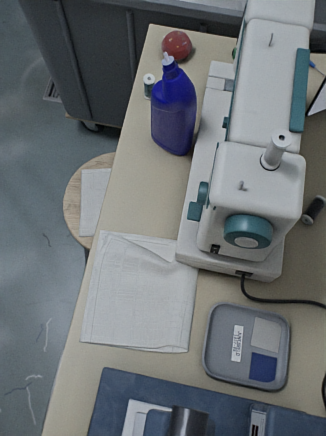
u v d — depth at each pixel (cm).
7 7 203.8
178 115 76.7
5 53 194.1
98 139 178.5
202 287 79.7
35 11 115.1
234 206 54.9
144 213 84.9
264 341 75.7
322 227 84.1
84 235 113.9
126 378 70.5
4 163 174.1
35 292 155.4
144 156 89.4
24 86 187.7
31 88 187.3
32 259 159.8
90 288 79.4
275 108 59.4
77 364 74.6
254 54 62.7
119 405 69.1
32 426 139.8
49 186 170.6
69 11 112.4
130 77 133.2
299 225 84.2
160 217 84.6
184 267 79.0
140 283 78.3
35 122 181.2
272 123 58.5
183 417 28.0
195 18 105.7
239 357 74.7
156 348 74.3
